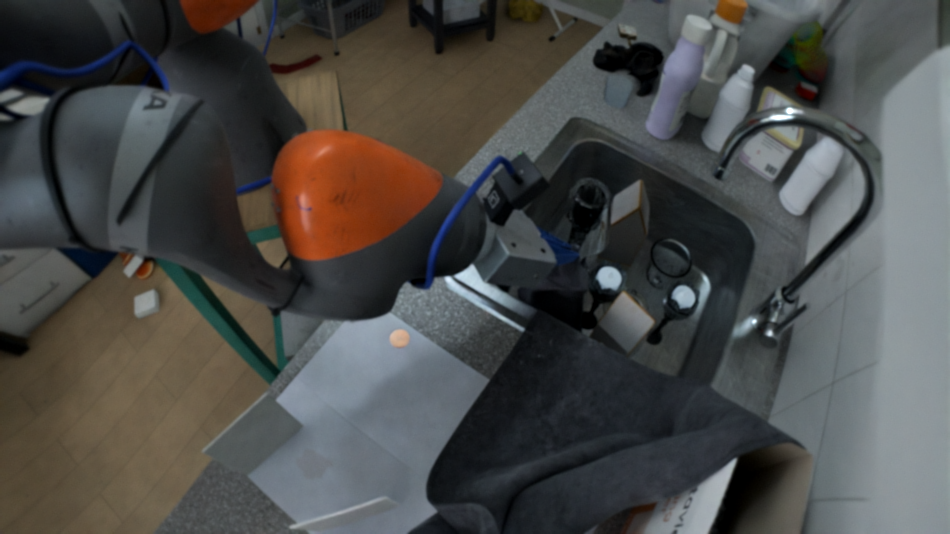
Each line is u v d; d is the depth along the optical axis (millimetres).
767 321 584
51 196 245
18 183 243
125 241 286
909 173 115
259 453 512
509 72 2387
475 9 2384
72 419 1351
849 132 368
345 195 350
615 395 588
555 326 637
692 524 326
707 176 808
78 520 1186
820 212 725
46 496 1220
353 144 357
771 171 795
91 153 246
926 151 113
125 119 258
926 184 106
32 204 249
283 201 359
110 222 268
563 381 600
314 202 347
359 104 2227
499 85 2321
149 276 1686
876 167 371
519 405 581
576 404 583
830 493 350
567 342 624
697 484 357
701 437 370
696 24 651
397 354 618
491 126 2150
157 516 1207
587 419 573
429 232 408
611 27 1082
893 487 72
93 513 1197
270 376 1203
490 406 580
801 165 707
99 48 337
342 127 834
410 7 2500
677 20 973
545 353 618
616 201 821
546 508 450
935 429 71
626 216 772
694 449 368
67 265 1520
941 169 104
